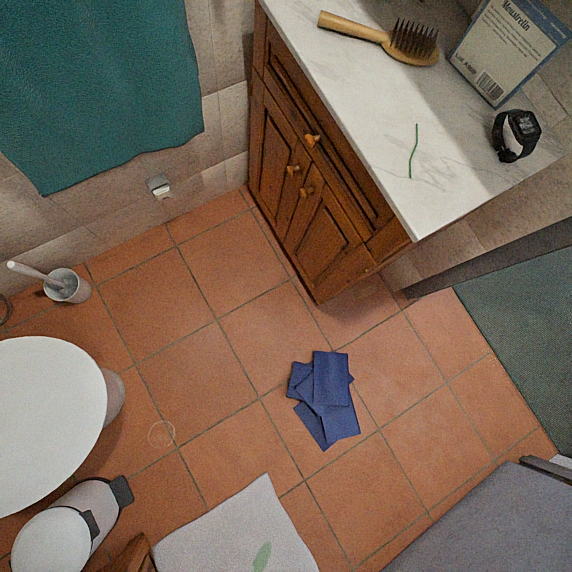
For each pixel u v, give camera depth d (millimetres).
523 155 544
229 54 797
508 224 779
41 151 645
